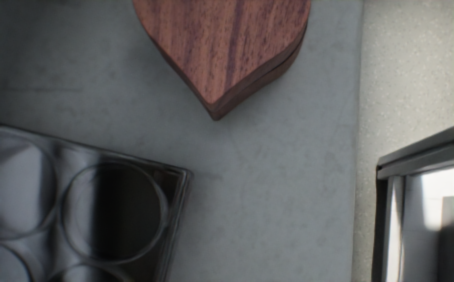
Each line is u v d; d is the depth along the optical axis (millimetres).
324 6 256
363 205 1105
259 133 251
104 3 247
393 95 1119
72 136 244
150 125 247
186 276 246
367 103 1114
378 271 1102
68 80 245
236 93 225
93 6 247
